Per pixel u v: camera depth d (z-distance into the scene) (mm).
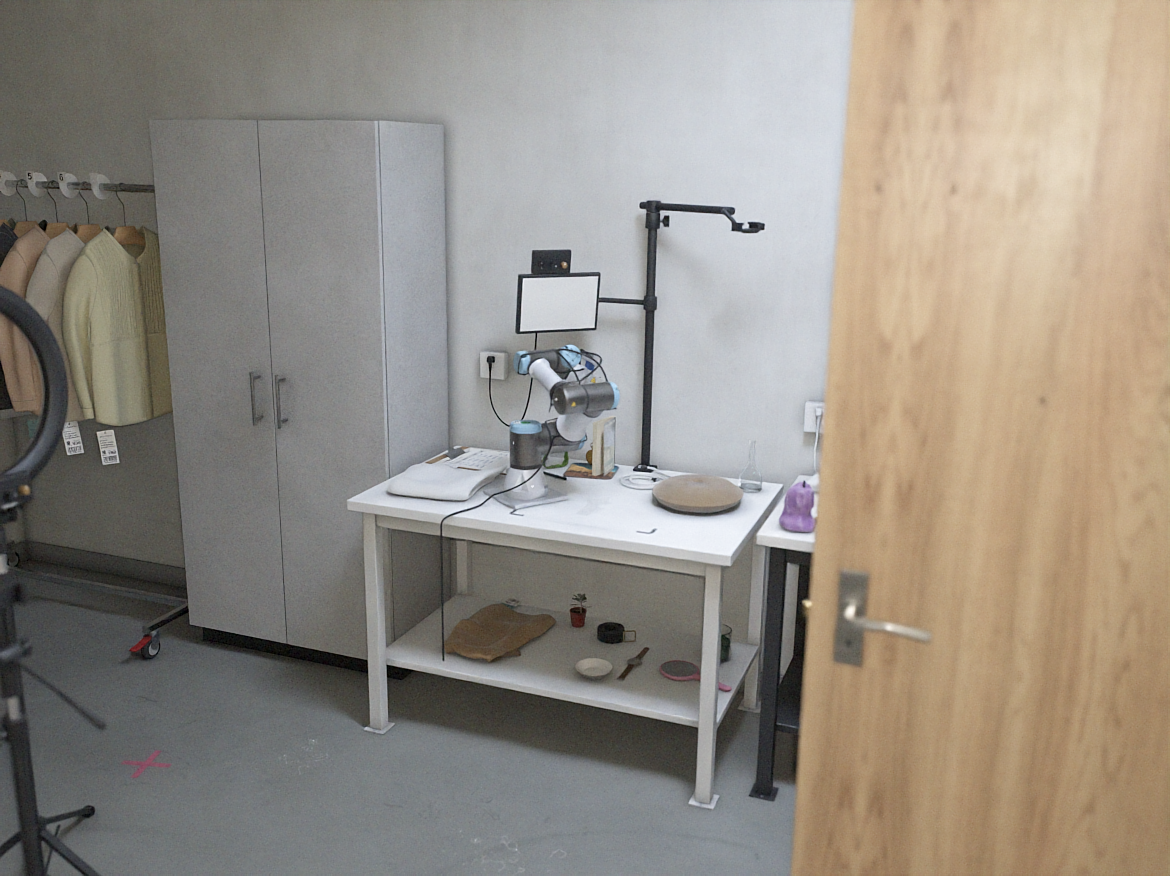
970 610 1560
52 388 2349
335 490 3414
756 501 3110
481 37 3344
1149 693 1498
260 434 3469
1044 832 1595
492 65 3352
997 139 1409
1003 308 1452
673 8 3119
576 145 3314
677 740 3225
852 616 1580
